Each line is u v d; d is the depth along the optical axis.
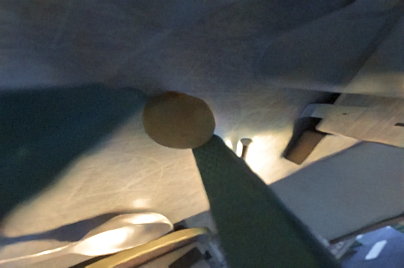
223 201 0.052
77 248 0.131
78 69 0.068
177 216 0.243
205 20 0.077
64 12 0.055
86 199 0.125
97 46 0.066
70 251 0.124
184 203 0.221
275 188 1.137
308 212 0.952
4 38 0.053
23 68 0.060
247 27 0.090
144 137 0.109
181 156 0.144
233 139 0.165
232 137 0.161
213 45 0.088
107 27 0.063
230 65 0.102
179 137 0.068
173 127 0.064
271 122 0.177
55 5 0.054
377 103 0.154
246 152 0.170
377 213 0.653
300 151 0.248
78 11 0.057
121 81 0.079
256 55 0.106
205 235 0.452
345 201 0.748
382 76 0.145
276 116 0.173
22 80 0.062
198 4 0.072
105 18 0.061
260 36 0.097
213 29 0.082
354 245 4.860
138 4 0.063
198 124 0.066
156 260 0.351
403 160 0.542
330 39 0.128
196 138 0.073
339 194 0.762
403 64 0.133
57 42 0.060
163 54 0.079
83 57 0.066
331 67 0.157
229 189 0.055
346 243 2.565
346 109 0.174
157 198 0.176
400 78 0.137
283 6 0.091
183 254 0.379
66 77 0.068
